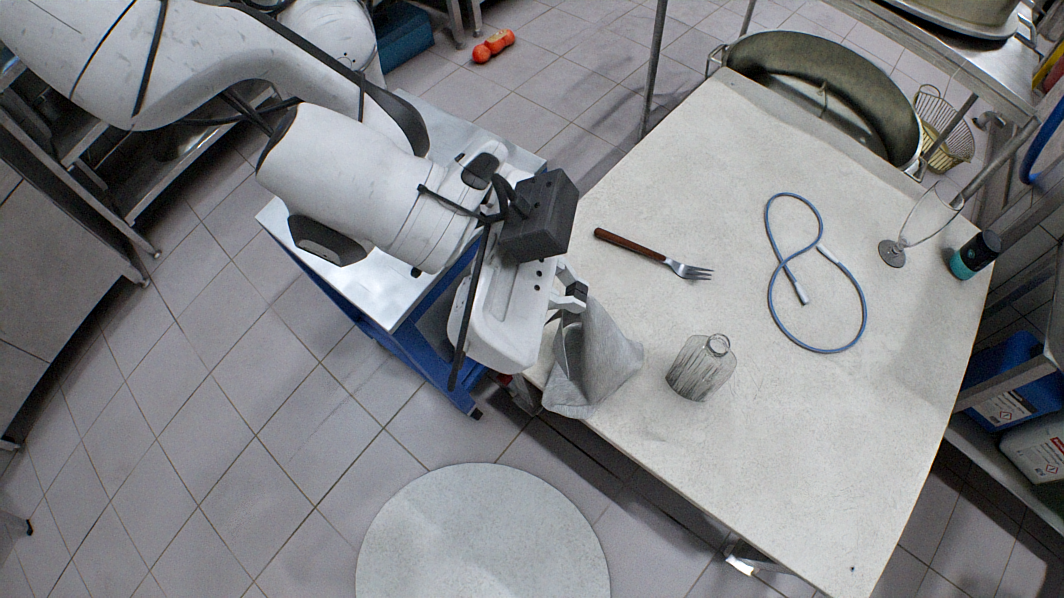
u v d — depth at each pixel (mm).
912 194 841
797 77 1506
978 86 659
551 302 449
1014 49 724
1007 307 1023
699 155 848
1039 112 1443
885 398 670
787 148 868
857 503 605
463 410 1134
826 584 561
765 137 877
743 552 960
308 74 350
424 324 1020
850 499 608
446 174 373
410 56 1850
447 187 360
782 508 604
